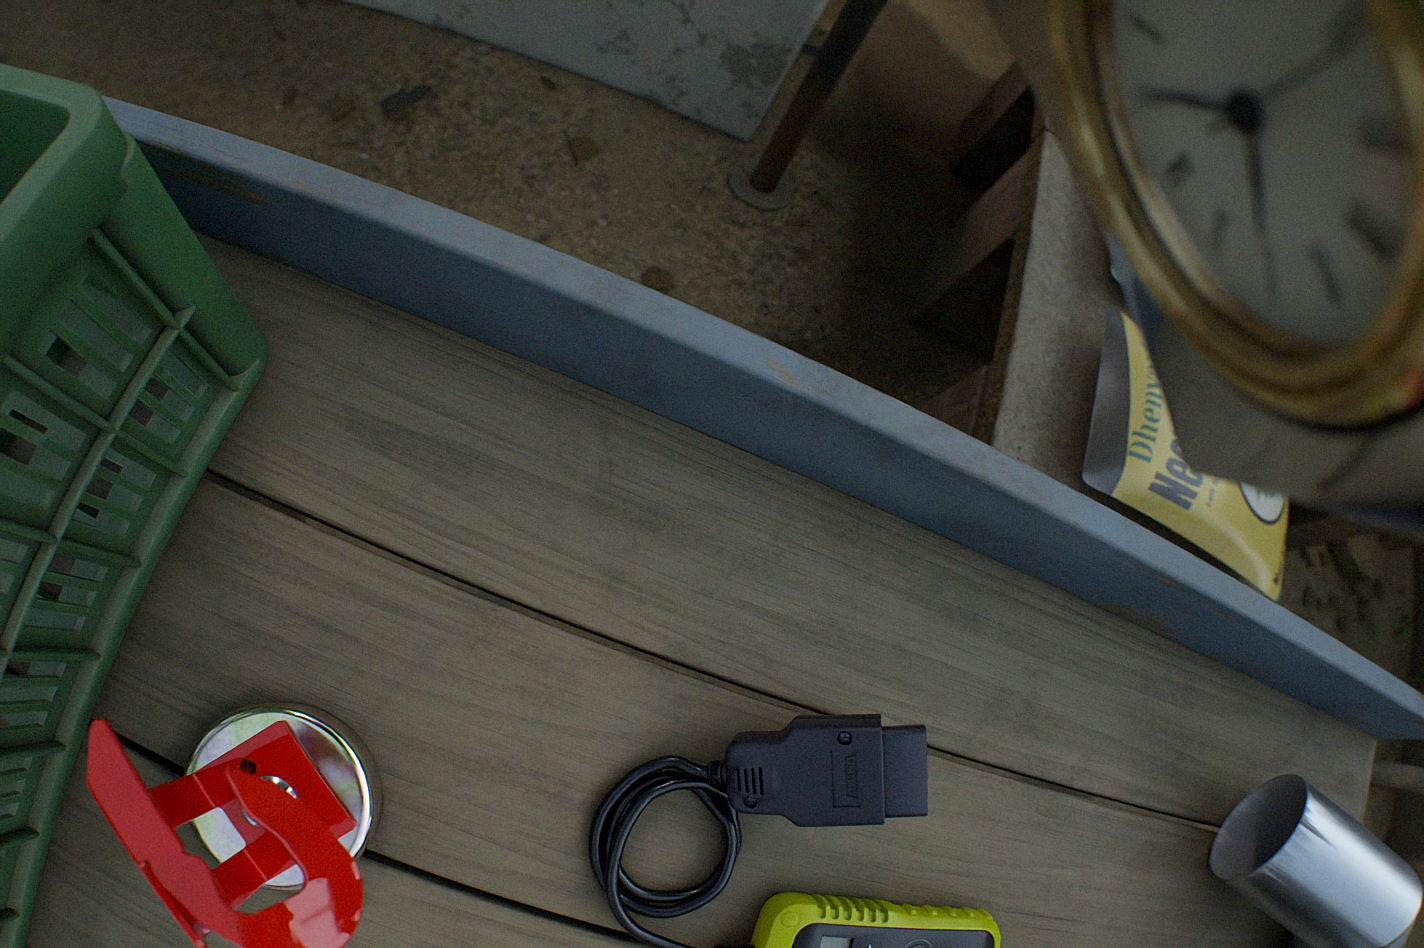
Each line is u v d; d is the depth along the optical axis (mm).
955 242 1240
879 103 1478
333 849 155
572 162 1223
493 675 276
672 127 1300
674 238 1234
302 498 271
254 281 285
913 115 1499
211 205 251
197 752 220
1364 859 268
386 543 277
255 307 283
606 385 308
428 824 254
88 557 198
